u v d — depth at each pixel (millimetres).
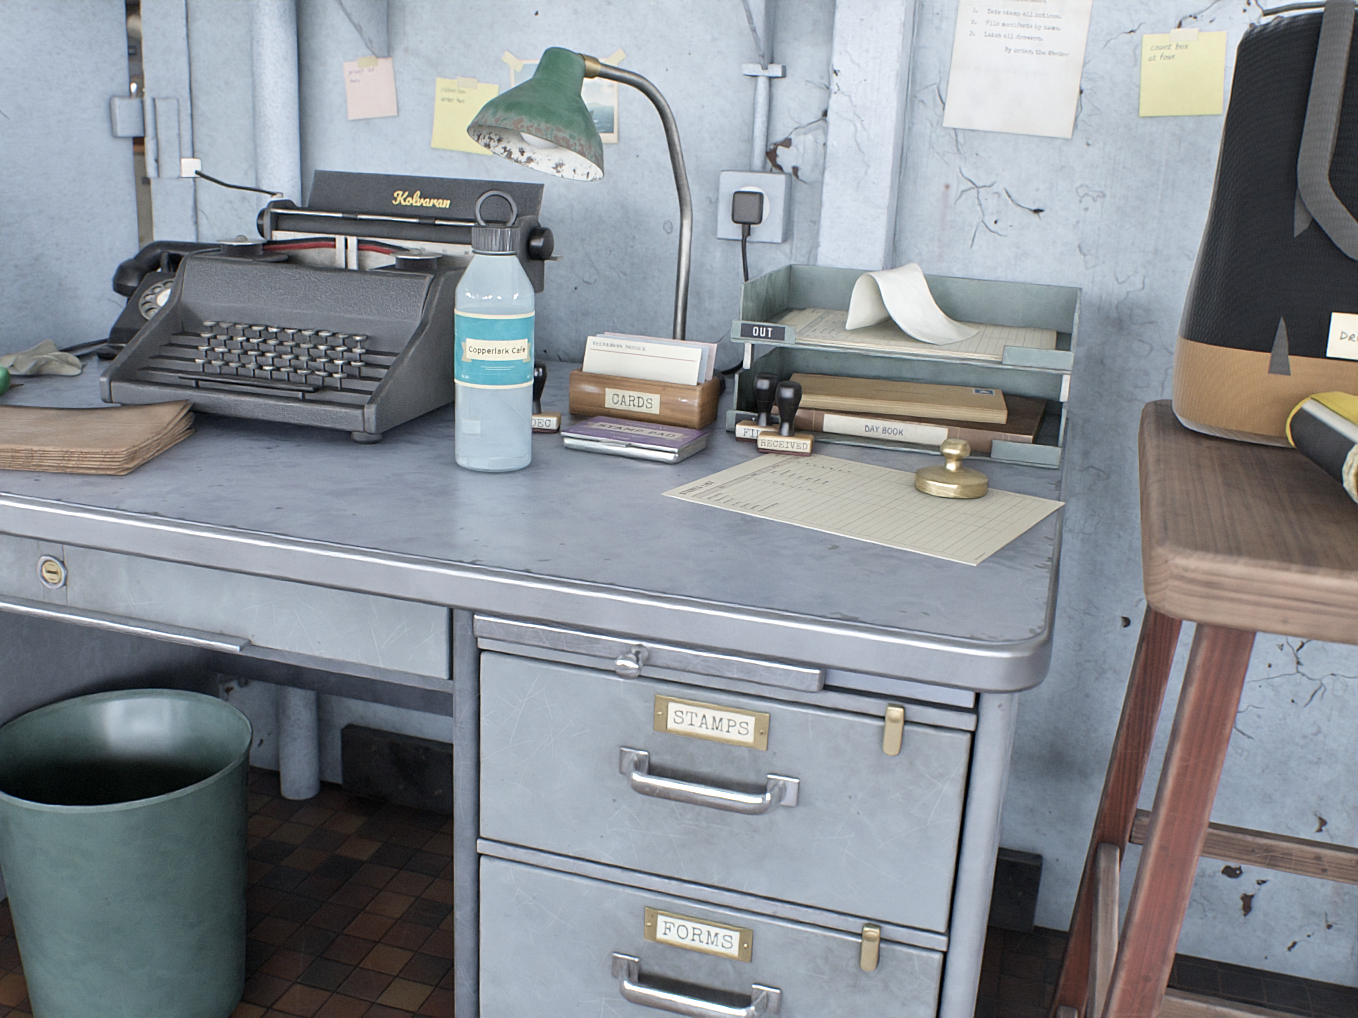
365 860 1920
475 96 1761
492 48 1738
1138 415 1623
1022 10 1540
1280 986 1728
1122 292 1591
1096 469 1655
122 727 1637
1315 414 973
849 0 1518
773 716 929
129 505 1033
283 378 1308
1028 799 1796
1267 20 1470
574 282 1791
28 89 1691
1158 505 879
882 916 945
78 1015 1464
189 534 1000
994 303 1494
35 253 1741
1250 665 1663
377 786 2079
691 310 1754
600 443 1236
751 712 931
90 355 1589
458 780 1022
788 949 975
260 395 1261
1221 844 1281
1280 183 1051
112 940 1430
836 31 1532
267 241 1438
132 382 1291
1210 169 1527
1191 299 1093
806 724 923
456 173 1799
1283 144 1054
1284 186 1049
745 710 932
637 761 962
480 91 1758
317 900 1819
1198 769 841
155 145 1902
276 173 1799
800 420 1365
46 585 1093
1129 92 1531
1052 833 1799
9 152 1675
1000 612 898
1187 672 850
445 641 996
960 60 1575
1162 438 1066
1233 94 1078
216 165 1902
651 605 903
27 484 1074
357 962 1692
